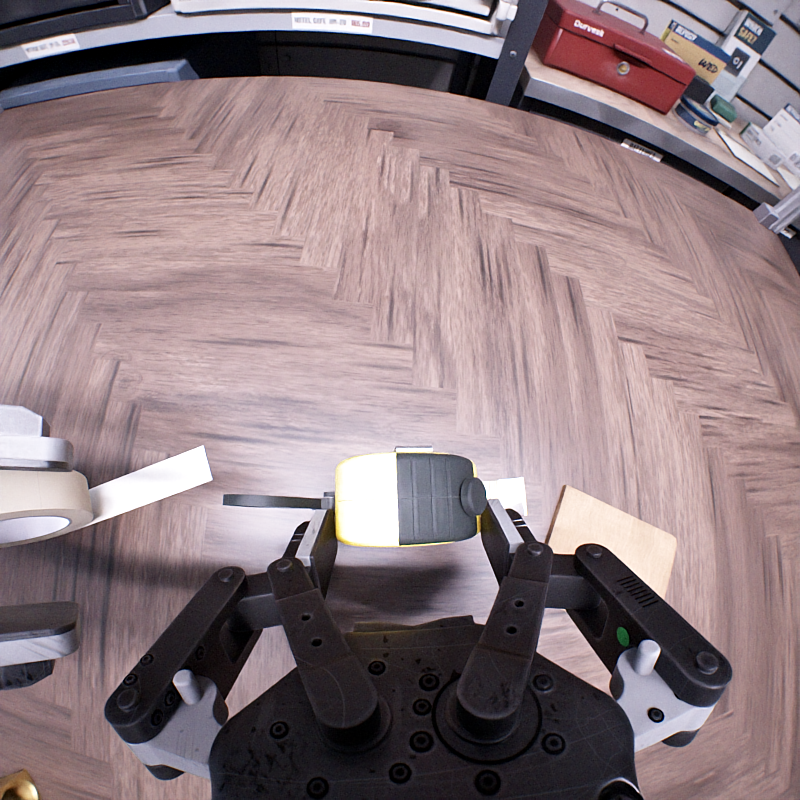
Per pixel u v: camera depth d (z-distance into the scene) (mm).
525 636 64
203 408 180
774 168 486
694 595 181
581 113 393
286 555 116
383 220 241
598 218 285
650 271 273
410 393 200
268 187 240
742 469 220
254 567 158
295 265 218
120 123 258
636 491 200
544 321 231
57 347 176
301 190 243
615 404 218
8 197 211
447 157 281
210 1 259
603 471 201
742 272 315
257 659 143
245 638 92
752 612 180
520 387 211
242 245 219
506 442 198
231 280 209
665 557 183
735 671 164
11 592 125
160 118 264
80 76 320
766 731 148
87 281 194
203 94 285
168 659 62
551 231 265
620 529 186
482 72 609
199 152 249
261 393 188
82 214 213
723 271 304
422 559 171
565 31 332
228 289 206
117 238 209
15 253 193
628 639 68
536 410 208
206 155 248
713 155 400
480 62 627
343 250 227
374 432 190
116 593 140
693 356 248
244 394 186
